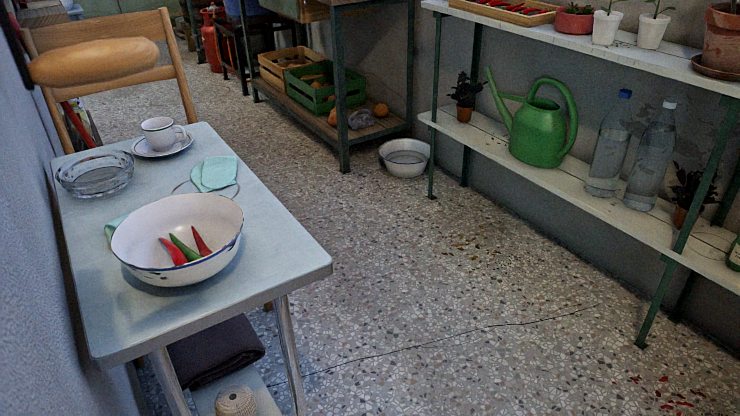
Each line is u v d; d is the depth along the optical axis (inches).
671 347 57.39
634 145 59.59
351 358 57.13
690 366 55.07
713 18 40.46
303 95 107.10
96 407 22.68
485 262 70.89
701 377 53.80
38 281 20.41
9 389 11.95
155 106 122.82
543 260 71.00
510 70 72.40
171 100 125.98
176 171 36.46
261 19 122.22
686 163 54.90
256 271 26.97
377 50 100.26
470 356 57.04
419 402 52.14
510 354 57.16
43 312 19.14
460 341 58.93
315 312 63.32
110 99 127.65
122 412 30.88
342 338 59.65
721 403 51.03
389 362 56.56
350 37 107.51
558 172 63.64
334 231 77.77
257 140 105.43
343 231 77.73
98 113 119.94
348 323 61.66
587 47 50.78
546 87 67.92
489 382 54.03
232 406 35.53
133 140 41.04
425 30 85.65
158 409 51.86
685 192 50.44
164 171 36.50
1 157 22.26
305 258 27.83
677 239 49.19
